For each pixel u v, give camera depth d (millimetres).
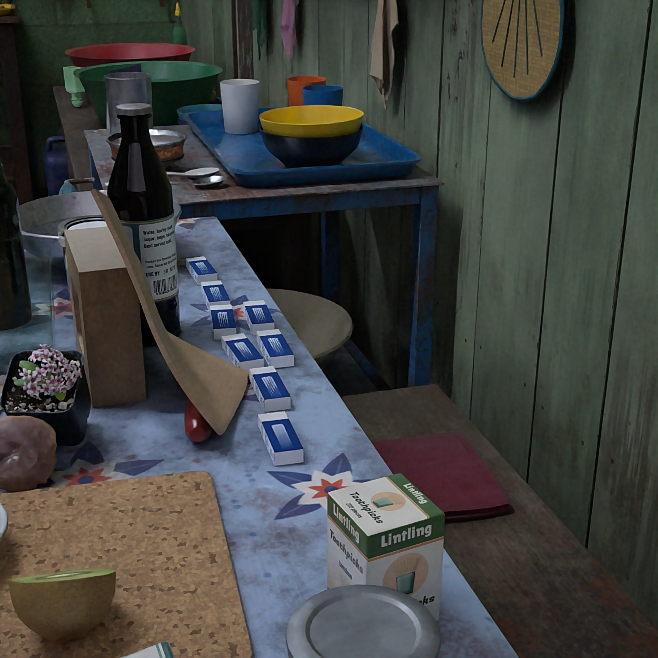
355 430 800
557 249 1299
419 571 561
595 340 1233
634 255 1131
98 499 697
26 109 4118
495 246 1477
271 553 646
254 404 842
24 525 667
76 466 747
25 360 766
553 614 1068
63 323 1008
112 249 843
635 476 1180
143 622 576
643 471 1162
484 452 1389
